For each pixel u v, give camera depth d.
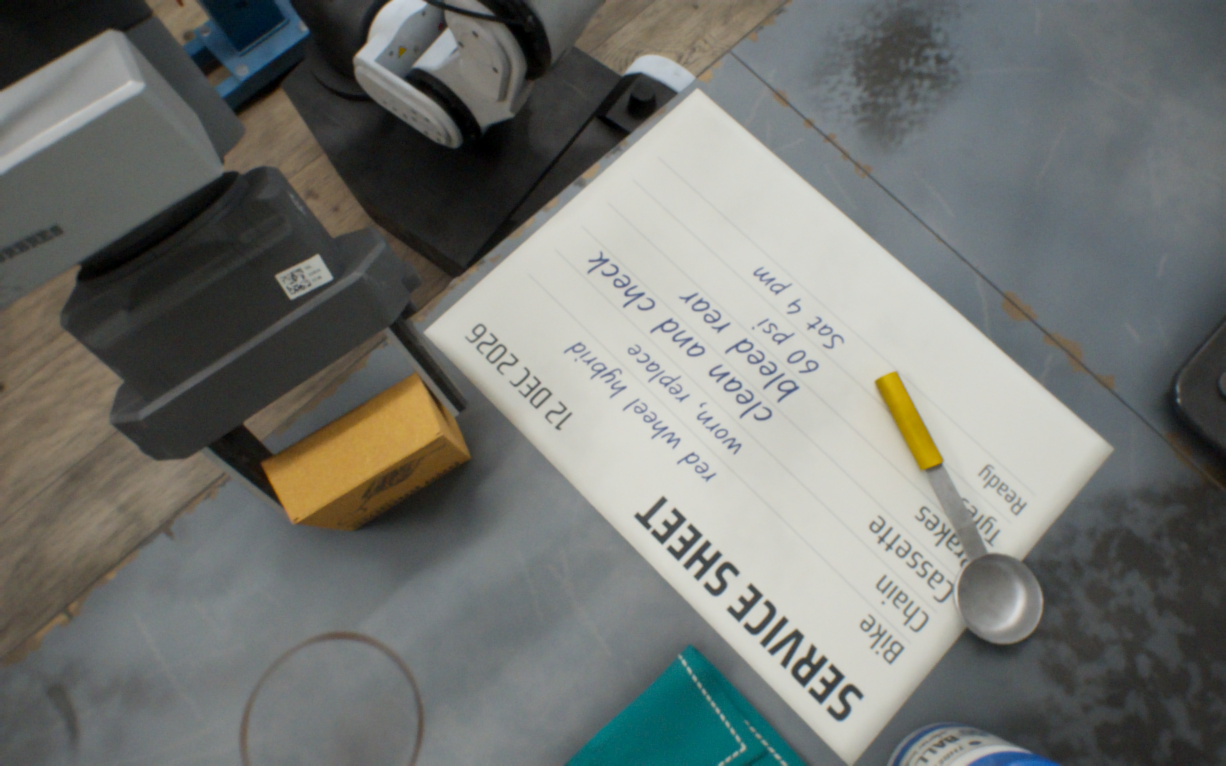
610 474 0.374
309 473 0.302
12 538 1.274
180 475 1.306
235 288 0.259
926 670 0.355
